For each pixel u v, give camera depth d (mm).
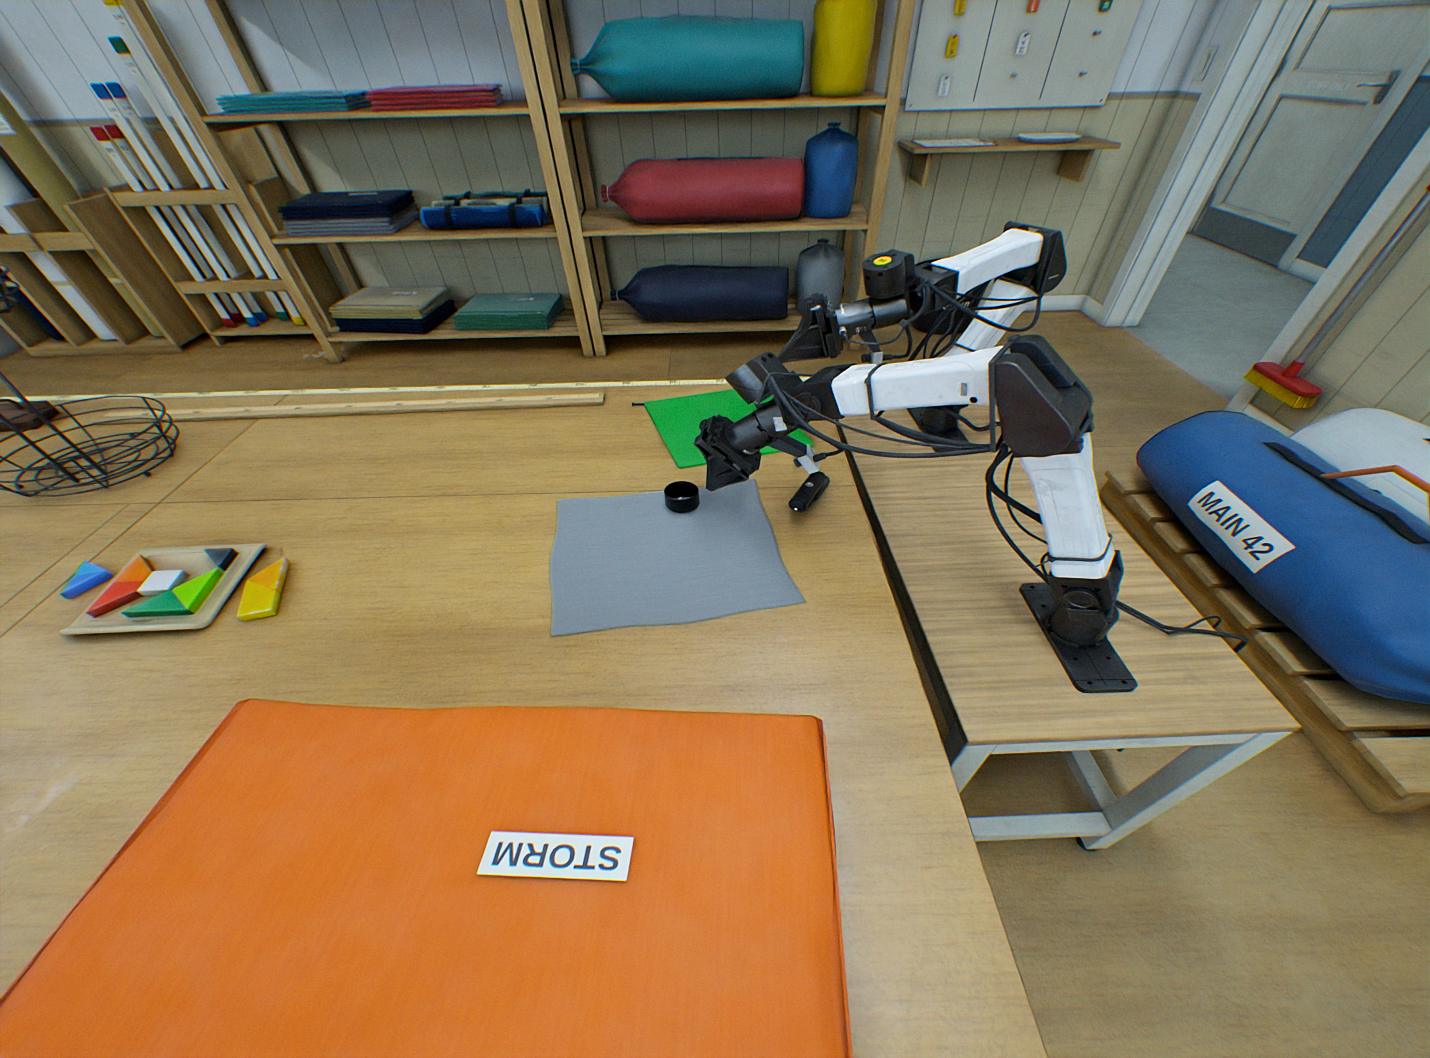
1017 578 904
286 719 578
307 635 787
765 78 2116
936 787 611
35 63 2387
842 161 2373
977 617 845
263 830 494
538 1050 382
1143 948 979
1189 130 2444
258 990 411
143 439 1173
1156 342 2873
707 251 2976
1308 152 3518
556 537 931
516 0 1921
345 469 1097
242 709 592
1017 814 1151
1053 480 654
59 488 1003
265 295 3083
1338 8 3322
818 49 2145
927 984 484
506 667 740
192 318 3081
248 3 2265
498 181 2729
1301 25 3518
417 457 1124
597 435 1174
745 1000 399
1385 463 1478
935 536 984
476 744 550
